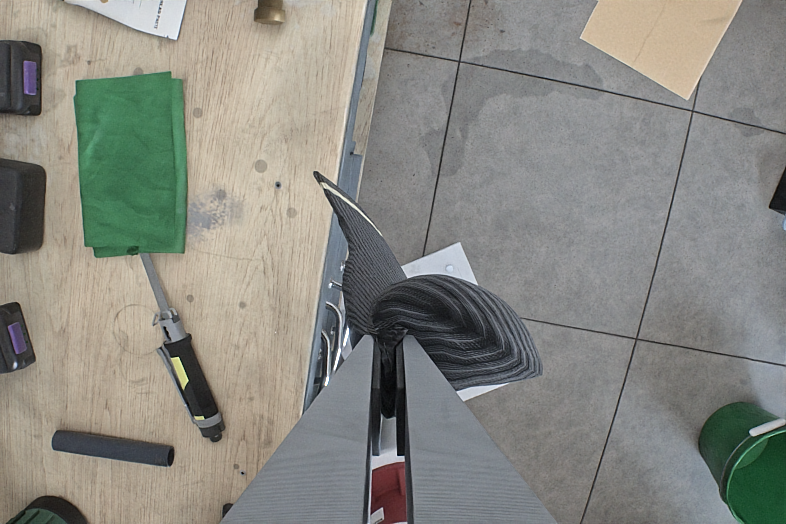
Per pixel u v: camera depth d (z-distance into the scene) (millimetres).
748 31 1395
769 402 1589
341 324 881
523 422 1632
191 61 607
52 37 607
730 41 1402
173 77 611
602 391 1604
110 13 582
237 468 701
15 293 670
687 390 1593
